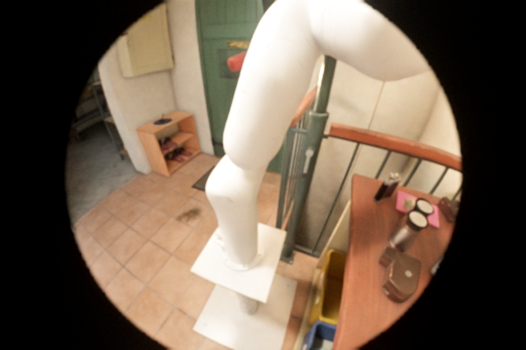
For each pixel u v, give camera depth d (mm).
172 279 1017
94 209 1403
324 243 2286
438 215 462
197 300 934
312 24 171
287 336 807
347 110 1280
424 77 932
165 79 1707
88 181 1701
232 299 942
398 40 97
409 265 307
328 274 997
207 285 1007
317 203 1934
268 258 487
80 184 1654
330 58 456
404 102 1081
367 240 407
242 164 255
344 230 781
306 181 728
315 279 999
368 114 1232
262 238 537
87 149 2262
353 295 309
